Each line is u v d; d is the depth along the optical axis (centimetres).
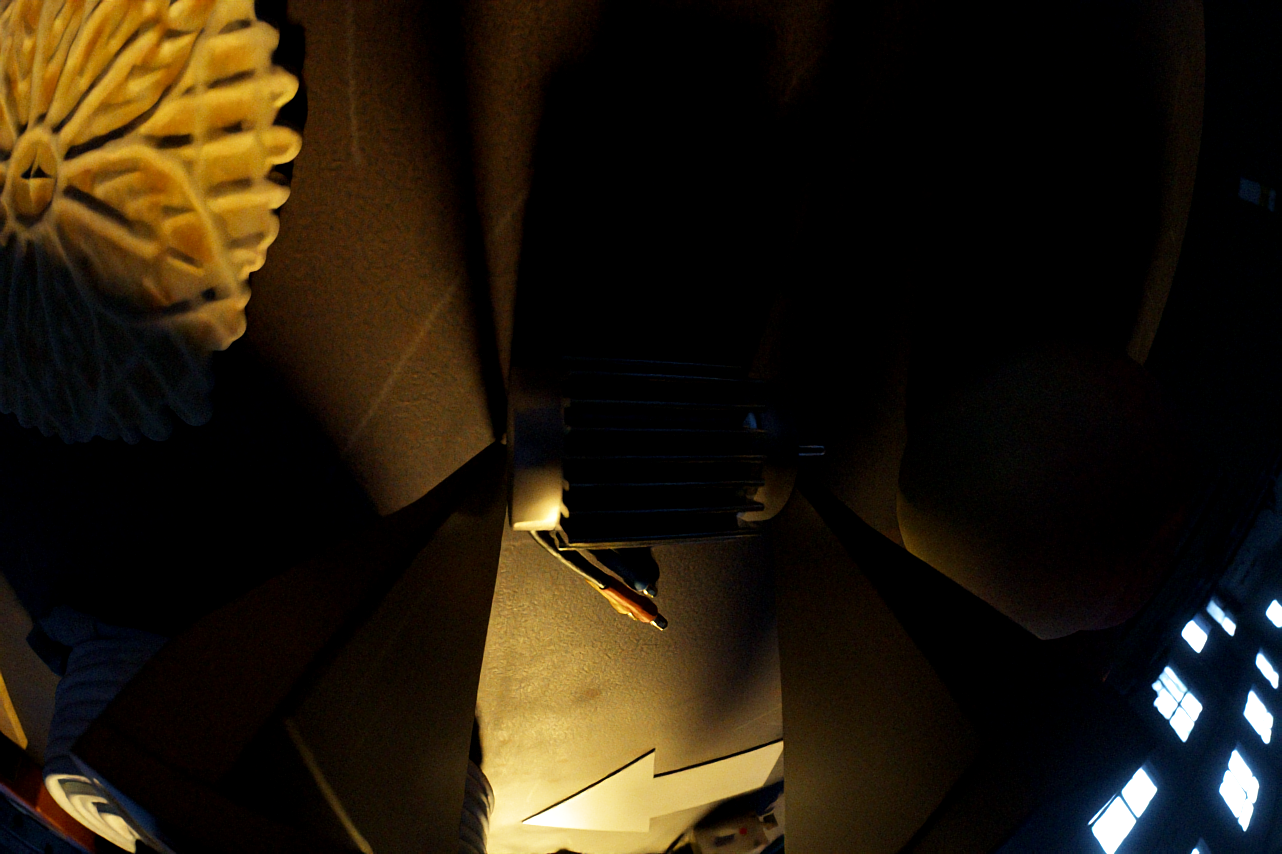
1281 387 52.2
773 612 15.2
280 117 5.9
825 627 6.9
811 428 11.8
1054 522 7.3
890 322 11.0
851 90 8.1
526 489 7.4
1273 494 396.9
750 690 17.6
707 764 20.5
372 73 6.2
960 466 9.2
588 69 7.1
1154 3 7.2
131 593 9.2
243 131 5.7
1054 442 7.6
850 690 5.8
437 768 6.1
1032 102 8.8
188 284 6.5
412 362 8.8
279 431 8.6
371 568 5.3
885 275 10.3
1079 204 10.7
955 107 8.6
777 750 21.8
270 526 9.5
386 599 5.0
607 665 14.5
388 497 10.0
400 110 6.7
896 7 7.3
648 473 7.7
